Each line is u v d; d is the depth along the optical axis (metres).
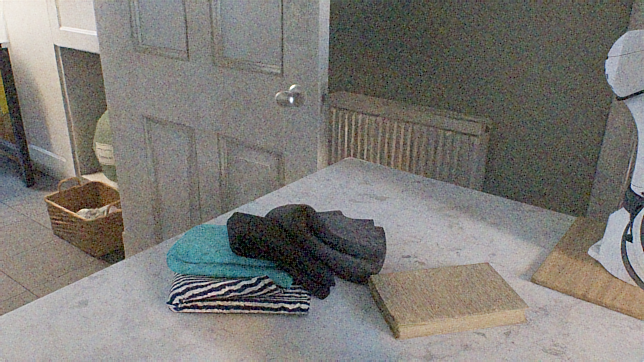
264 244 0.818
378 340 0.750
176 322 0.780
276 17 1.390
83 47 2.647
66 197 2.727
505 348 0.739
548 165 1.968
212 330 0.765
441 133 2.045
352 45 2.323
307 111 1.400
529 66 1.906
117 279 0.880
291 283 0.816
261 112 1.495
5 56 2.943
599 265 0.923
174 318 0.789
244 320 0.787
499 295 0.810
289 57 1.381
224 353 0.721
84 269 2.403
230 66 1.510
